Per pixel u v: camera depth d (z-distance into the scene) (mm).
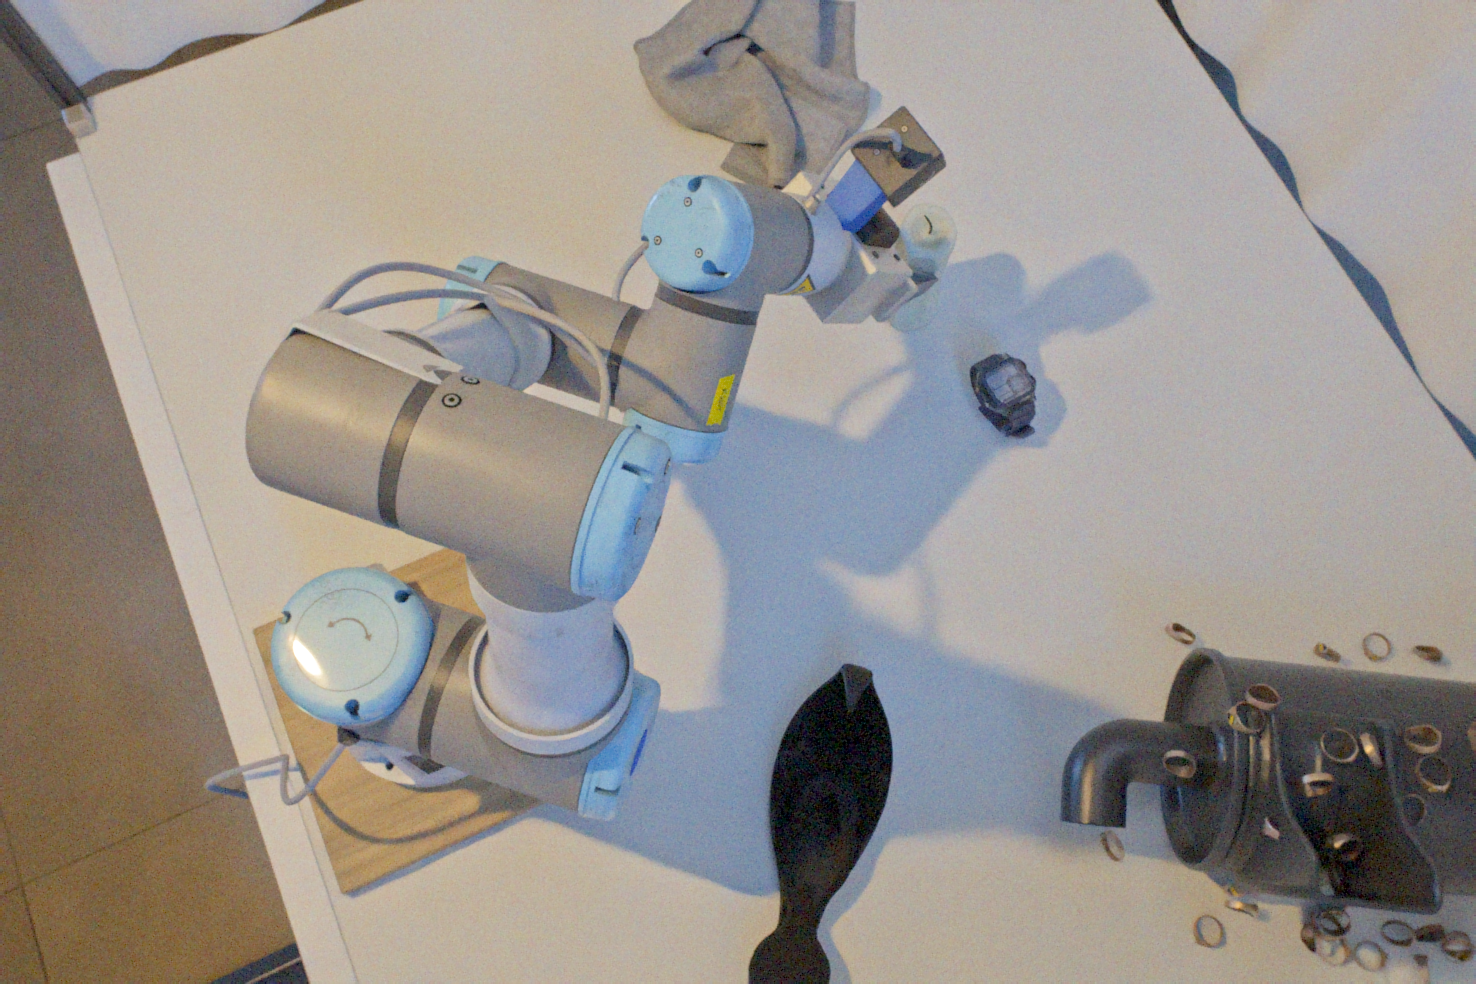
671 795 863
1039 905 842
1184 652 901
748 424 956
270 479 505
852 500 937
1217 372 976
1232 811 731
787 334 982
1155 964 830
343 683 665
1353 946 836
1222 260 1010
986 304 993
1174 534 931
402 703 677
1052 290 998
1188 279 1003
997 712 885
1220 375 975
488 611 544
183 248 1000
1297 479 947
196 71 1057
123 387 962
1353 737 735
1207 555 926
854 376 971
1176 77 1069
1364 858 734
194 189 1018
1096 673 895
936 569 920
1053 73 1068
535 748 634
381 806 843
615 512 474
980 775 870
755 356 975
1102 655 900
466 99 1051
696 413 685
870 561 921
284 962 1599
